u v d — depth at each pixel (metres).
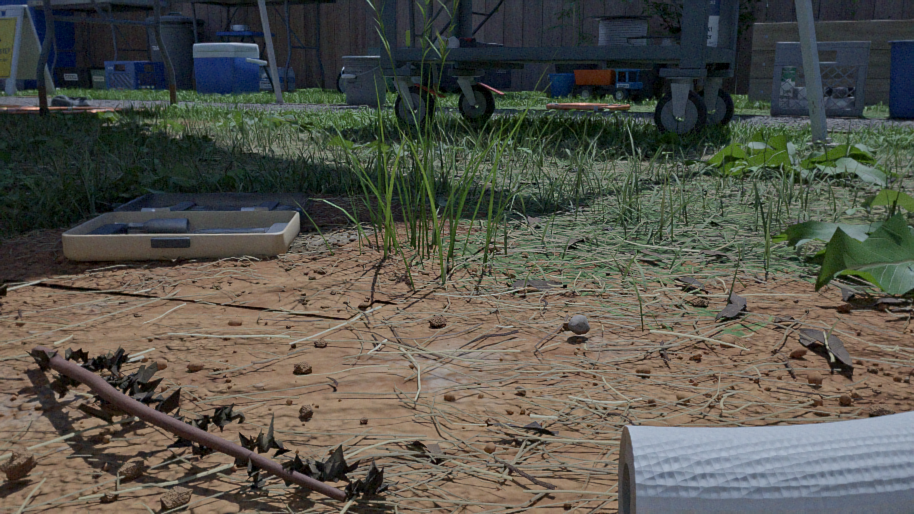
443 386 0.416
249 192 0.948
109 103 4.201
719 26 2.224
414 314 0.541
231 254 0.640
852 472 0.248
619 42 2.179
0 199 0.865
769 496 0.243
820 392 0.419
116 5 6.488
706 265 0.673
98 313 0.540
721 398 0.404
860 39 3.994
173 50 6.360
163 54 3.223
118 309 0.549
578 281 0.638
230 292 0.574
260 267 0.615
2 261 0.656
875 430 0.262
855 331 0.514
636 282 0.633
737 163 1.248
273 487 0.309
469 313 0.540
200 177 1.011
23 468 0.317
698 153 1.566
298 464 0.305
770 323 0.519
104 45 7.437
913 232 0.662
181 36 6.352
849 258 0.581
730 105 2.206
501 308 0.545
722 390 0.412
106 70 6.129
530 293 0.592
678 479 0.245
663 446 0.253
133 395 0.369
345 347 0.474
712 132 2.153
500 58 2.048
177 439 0.347
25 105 3.879
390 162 1.364
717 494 0.243
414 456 0.341
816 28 4.074
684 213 0.928
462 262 0.674
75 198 0.893
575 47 1.954
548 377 0.423
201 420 0.328
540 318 0.537
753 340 0.499
